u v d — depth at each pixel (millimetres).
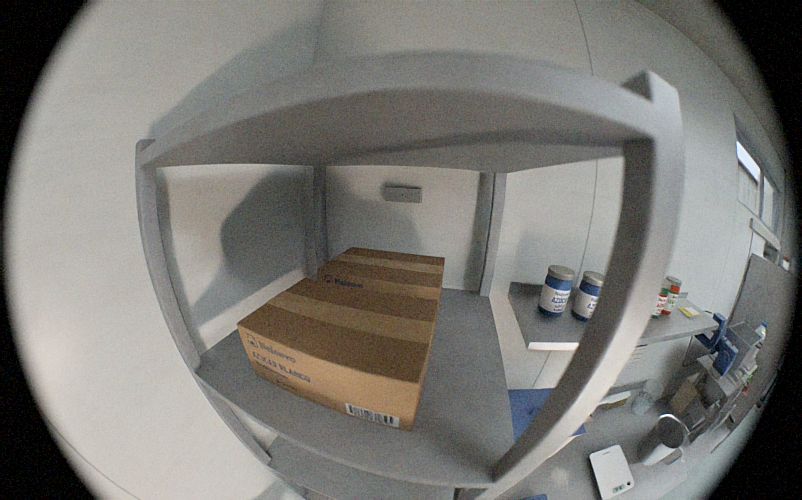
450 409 269
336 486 353
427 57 74
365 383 220
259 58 390
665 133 51
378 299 369
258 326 264
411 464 185
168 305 219
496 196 540
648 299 73
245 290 507
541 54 440
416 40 515
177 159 181
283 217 641
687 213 396
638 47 291
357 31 536
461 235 646
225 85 331
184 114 262
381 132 172
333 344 254
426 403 282
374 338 272
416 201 620
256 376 287
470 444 209
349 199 695
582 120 75
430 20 483
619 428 429
